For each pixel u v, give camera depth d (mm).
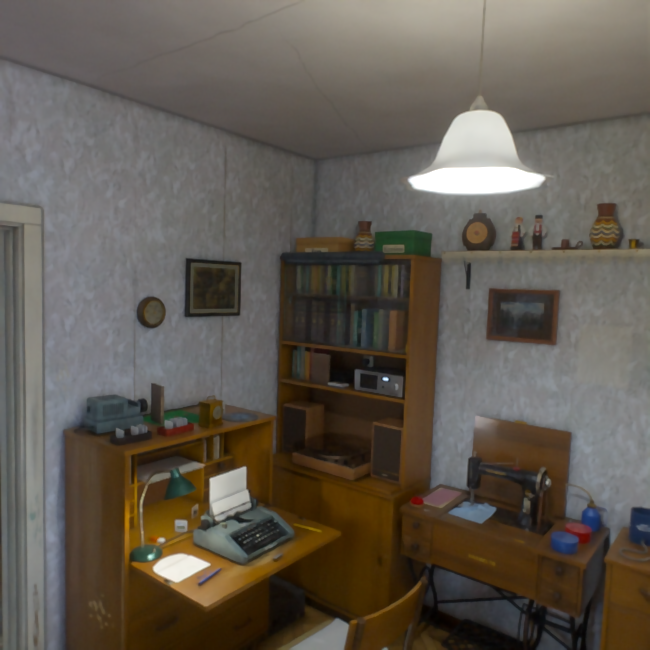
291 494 3213
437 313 2999
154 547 2151
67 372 2311
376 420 3280
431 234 2955
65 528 2348
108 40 1847
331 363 3465
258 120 2687
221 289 2932
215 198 2869
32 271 2160
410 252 2847
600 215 2421
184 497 2768
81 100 2274
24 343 2163
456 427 2987
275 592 3068
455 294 2958
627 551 2260
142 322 2558
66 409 2324
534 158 2681
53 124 2193
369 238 3081
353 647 1709
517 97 2244
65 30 1786
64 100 2219
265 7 1587
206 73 2109
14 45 1914
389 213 3182
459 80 2085
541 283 2686
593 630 2609
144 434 2188
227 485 2358
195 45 1860
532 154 2686
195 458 2713
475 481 2677
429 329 2939
